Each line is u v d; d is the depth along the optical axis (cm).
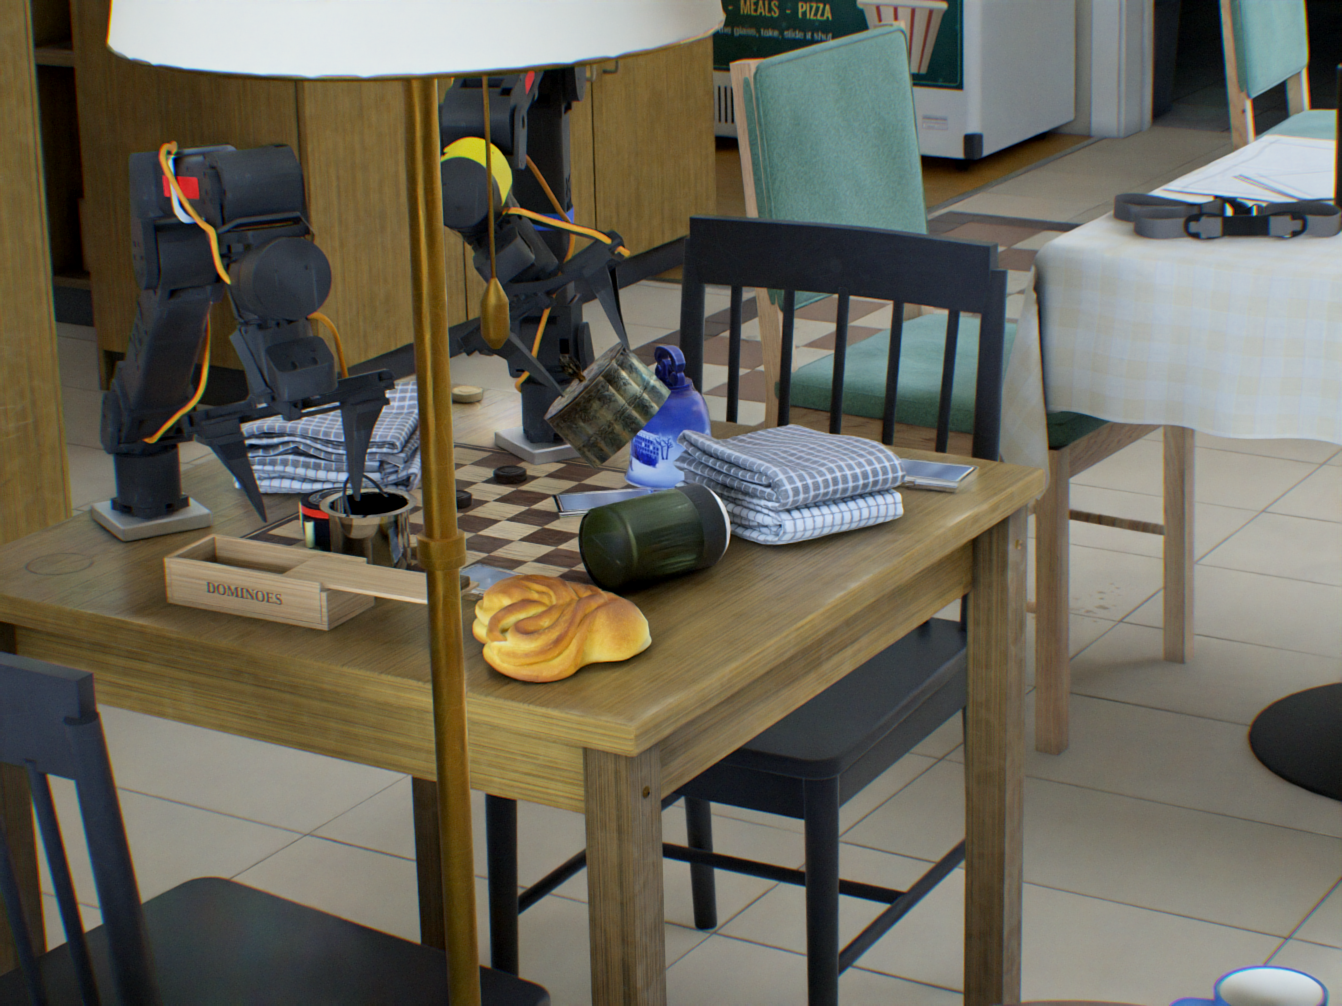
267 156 232.6
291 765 420.9
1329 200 402.7
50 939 369.2
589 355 300.6
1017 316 650.1
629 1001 242.9
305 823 401.6
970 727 301.0
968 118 784.5
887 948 361.9
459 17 168.5
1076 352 382.3
